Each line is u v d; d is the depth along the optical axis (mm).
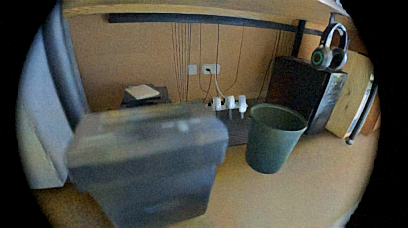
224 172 735
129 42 964
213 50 1166
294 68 985
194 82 1247
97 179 309
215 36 1118
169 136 338
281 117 769
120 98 1123
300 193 637
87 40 877
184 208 488
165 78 1158
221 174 724
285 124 762
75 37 845
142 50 1014
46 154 492
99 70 985
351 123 908
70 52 771
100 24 859
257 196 629
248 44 1229
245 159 804
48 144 509
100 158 293
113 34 911
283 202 603
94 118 388
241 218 550
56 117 591
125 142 315
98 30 872
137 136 334
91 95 1044
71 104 396
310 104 919
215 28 1089
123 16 867
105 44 923
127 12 856
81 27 831
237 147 890
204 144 359
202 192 469
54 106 584
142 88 758
